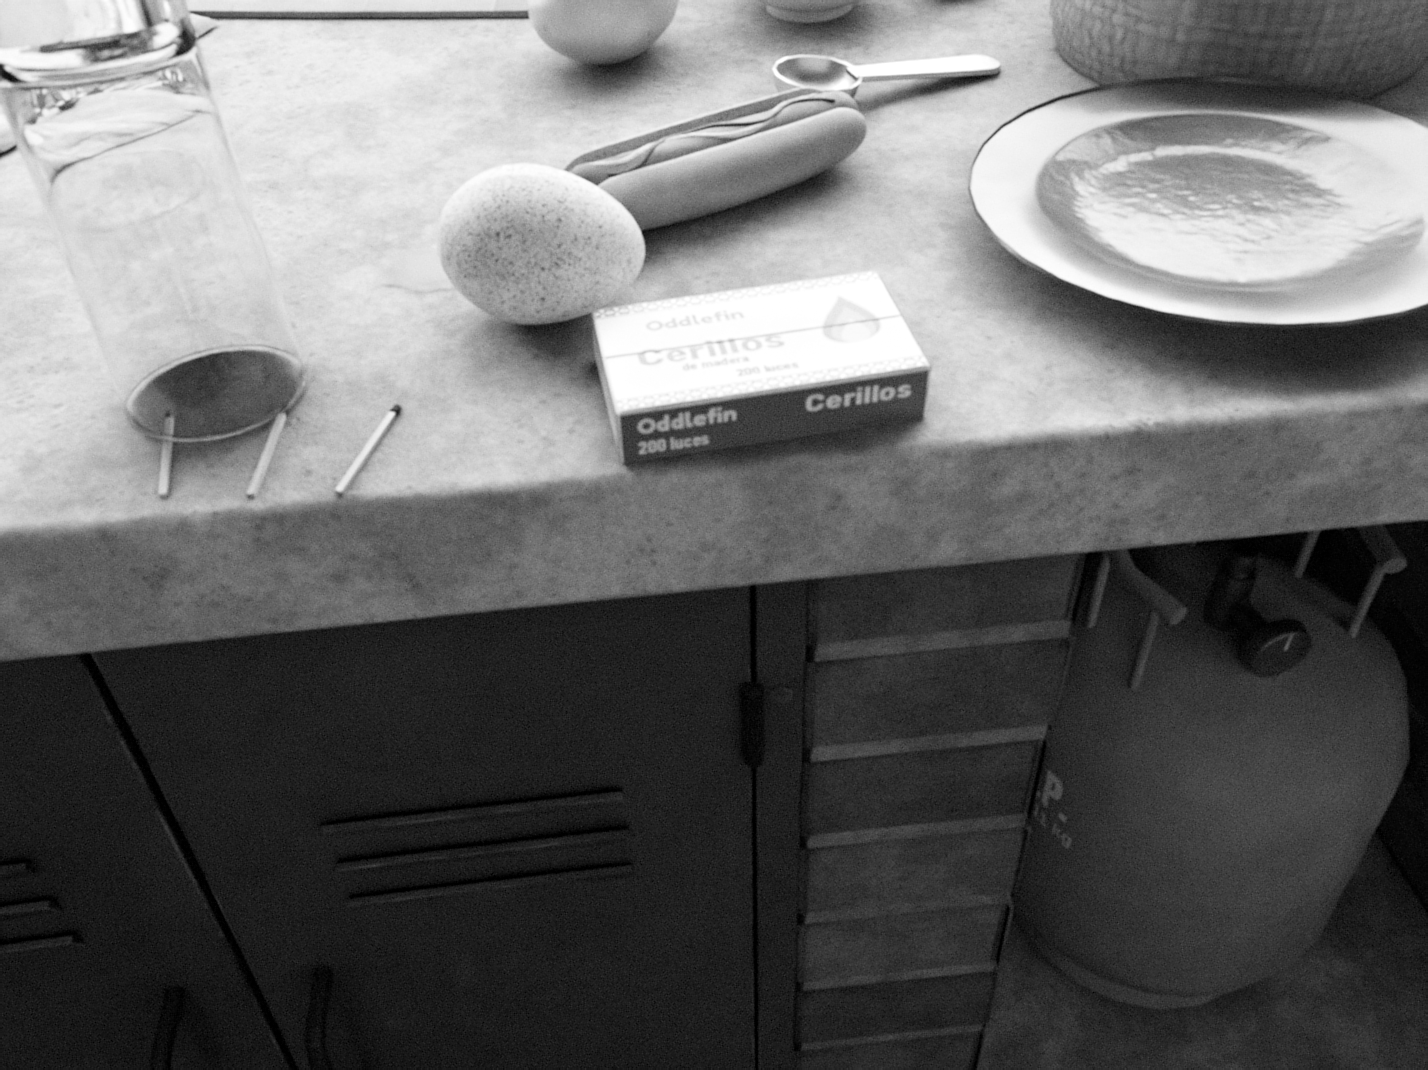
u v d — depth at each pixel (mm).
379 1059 750
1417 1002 1181
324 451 456
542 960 701
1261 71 595
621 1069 790
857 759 611
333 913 650
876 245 545
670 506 449
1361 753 947
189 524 434
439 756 579
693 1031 769
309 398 479
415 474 444
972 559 481
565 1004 733
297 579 454
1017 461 451
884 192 578
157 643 468
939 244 543
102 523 433
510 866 640
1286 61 590
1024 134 570
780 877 671
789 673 566
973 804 641
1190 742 947
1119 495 467
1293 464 465
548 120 644
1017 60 672
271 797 585
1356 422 455
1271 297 469
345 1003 707
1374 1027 1164
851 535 467
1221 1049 1151
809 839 644
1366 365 468
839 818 638
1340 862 995
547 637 535
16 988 661
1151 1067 1141
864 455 445
